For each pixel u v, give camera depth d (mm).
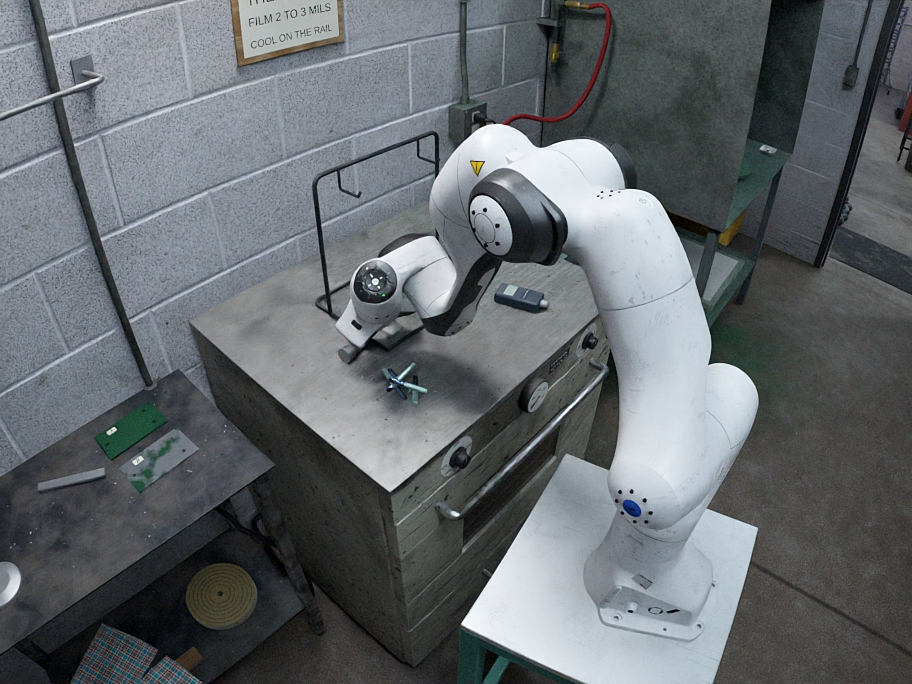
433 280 964
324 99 1314
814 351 2576
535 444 1187
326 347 1190
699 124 1626
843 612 1516
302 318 1266
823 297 2947
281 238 1399
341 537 1231
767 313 2821
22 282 935
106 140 963
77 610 1304
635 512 582
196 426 1161
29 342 989
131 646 1287
